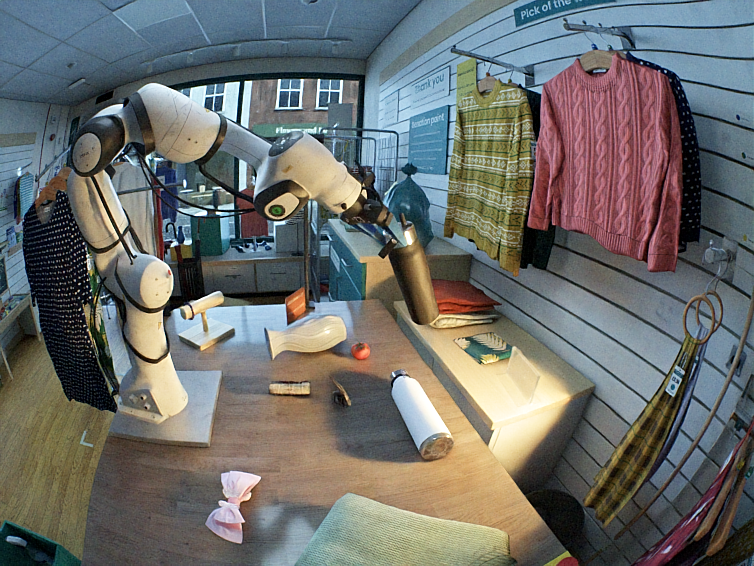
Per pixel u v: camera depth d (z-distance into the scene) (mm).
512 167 930
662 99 354
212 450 591
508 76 1146
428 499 528
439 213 1943
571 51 765
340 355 1032
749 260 291
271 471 569
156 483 450
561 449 943
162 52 2110
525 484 958
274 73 3238
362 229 762
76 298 811
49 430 918
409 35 2132
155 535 320
